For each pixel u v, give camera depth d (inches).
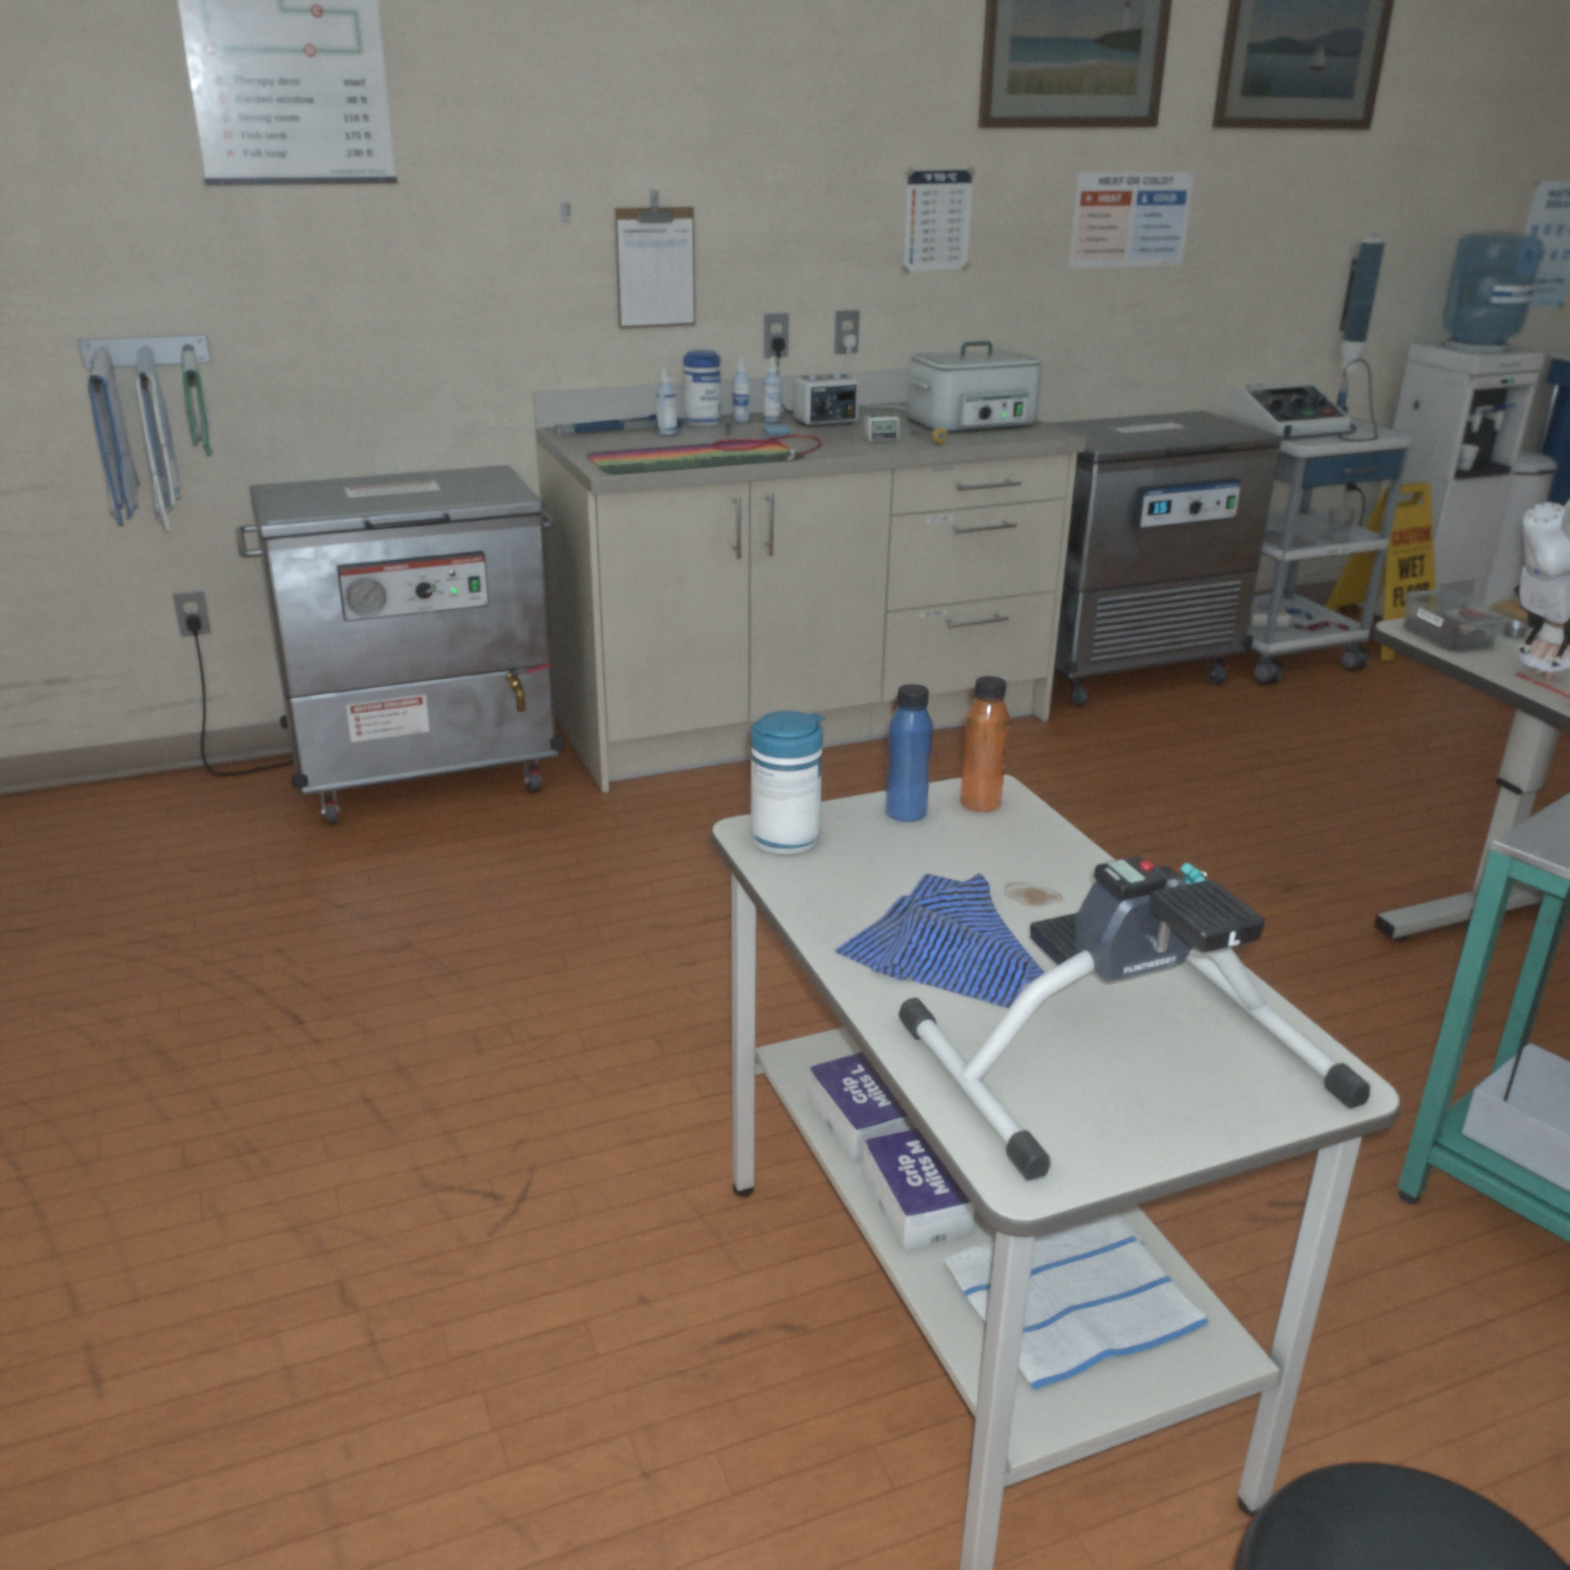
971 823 87.89
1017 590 164.24
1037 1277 76.71
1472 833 149.29
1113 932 61.61
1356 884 139.34
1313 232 185.72
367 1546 75.09
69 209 132.99
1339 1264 94.13
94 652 150.59
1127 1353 72.19
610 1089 109.40
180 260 138.19
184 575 150.72
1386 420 203.80
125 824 146.89
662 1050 113.90
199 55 131.62
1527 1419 83.33
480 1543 75.34
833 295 164.67
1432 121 185.39
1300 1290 69.93
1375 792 157.72
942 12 155.67
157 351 140.36
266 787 154.98
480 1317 89.08
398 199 143.16
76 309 136.63
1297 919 133.29
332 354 146.98
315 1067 111.32
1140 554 170.42
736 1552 75.08
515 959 125.38
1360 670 190.95
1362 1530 55.35
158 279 138.16
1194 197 176.97
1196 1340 73.47
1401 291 195.12
